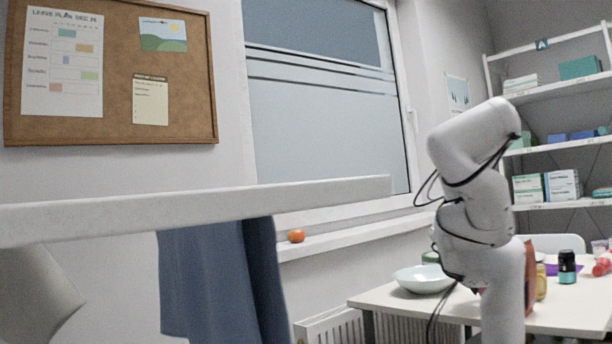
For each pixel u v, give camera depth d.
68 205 0.194
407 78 2.218
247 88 1.477
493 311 0.764
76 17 0.983
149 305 1.047
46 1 0.931
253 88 1.526
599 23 2.250
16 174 0.867
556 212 2.559
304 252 1.374
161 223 0.226
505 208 0.672
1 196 0.838
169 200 0.231
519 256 0.749
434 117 2.112
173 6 1.175
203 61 1.233
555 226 2.566
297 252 1.354
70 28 0.971
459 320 1.015
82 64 0.987
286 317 0.382
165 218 0.228
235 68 1.323
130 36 1.083
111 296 0.984
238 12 1.487
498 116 0.645
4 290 0.660
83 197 0.971
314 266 1.448
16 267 0.667
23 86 0.883
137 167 1.075
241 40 1.483
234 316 0.391
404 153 2.116
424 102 2.143
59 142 0.929
